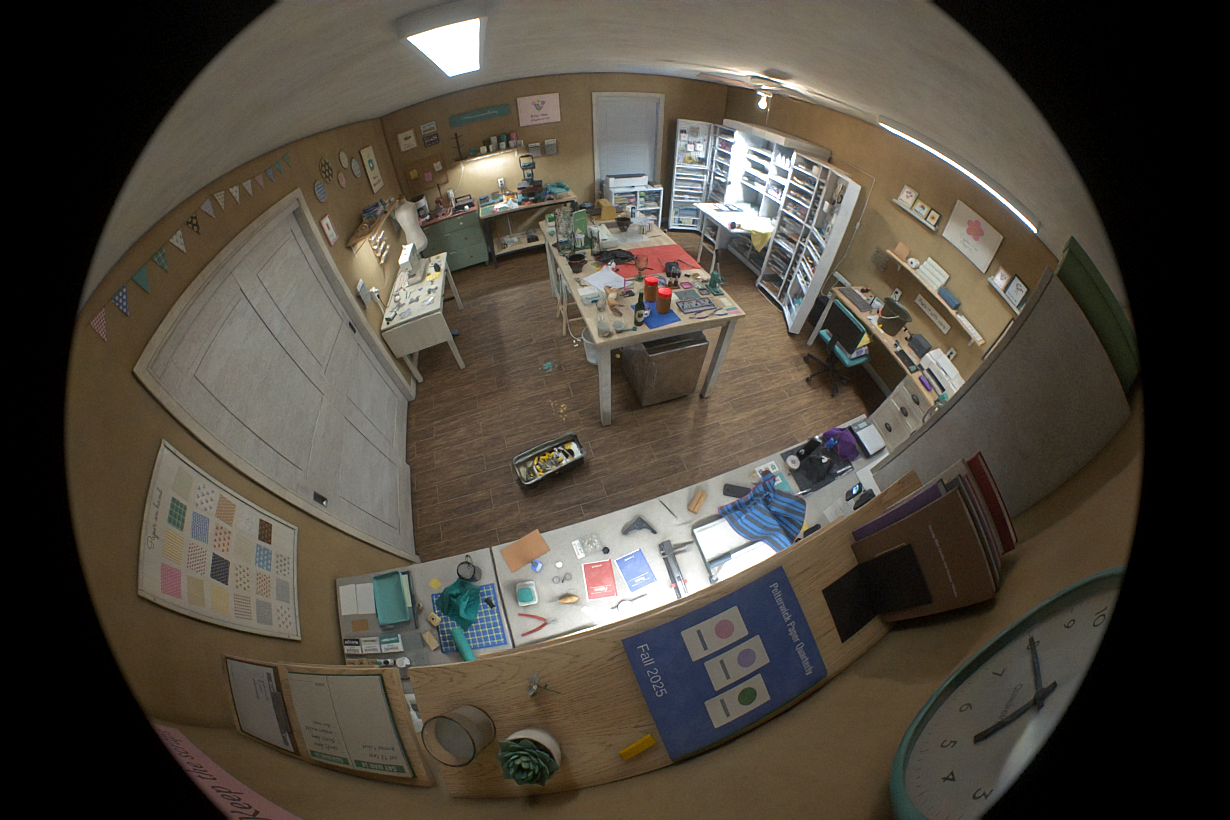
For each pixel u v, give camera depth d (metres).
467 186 3.237
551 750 0.280
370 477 1.717
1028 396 0.238
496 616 1.031
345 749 0.274
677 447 2.424
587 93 2.595
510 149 2.851
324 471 1.263
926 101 0.251
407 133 2.307
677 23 0.446
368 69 0.387
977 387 0.369
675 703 0.348
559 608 1.055
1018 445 0.275
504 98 2.392
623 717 0.352
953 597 0.236
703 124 2.907
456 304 3.484
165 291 0.268
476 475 2.328
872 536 0.411
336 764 0.244
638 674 0.375
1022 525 0.230
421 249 2.777
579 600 1.071
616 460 2.379
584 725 0.346
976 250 1.112
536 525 2.129
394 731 0.326
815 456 1.246
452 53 0.456
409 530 2.022
